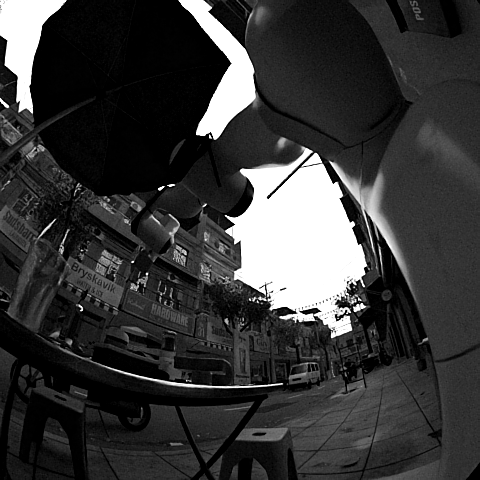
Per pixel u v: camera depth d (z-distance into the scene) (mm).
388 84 80
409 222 51
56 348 118
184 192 486
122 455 534
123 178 1605
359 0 443
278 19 70
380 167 70
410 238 52
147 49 932
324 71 86
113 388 174
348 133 118
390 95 84
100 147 1451
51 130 1138
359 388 2989
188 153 334
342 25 61
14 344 90
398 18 285
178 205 512
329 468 444
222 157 341
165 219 727
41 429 262
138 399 192
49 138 1165
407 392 1068
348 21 58
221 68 1032
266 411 3482
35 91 746
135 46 916
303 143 164
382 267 4141
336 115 110
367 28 60
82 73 942
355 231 8013
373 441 526
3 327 73
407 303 3872
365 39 63
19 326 91
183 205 507
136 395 193
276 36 81
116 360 194
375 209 81
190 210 520
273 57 96
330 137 133
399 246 62
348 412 1431
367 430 727
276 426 1615
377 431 629
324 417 1564
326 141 139
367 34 61
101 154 1494
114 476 305
